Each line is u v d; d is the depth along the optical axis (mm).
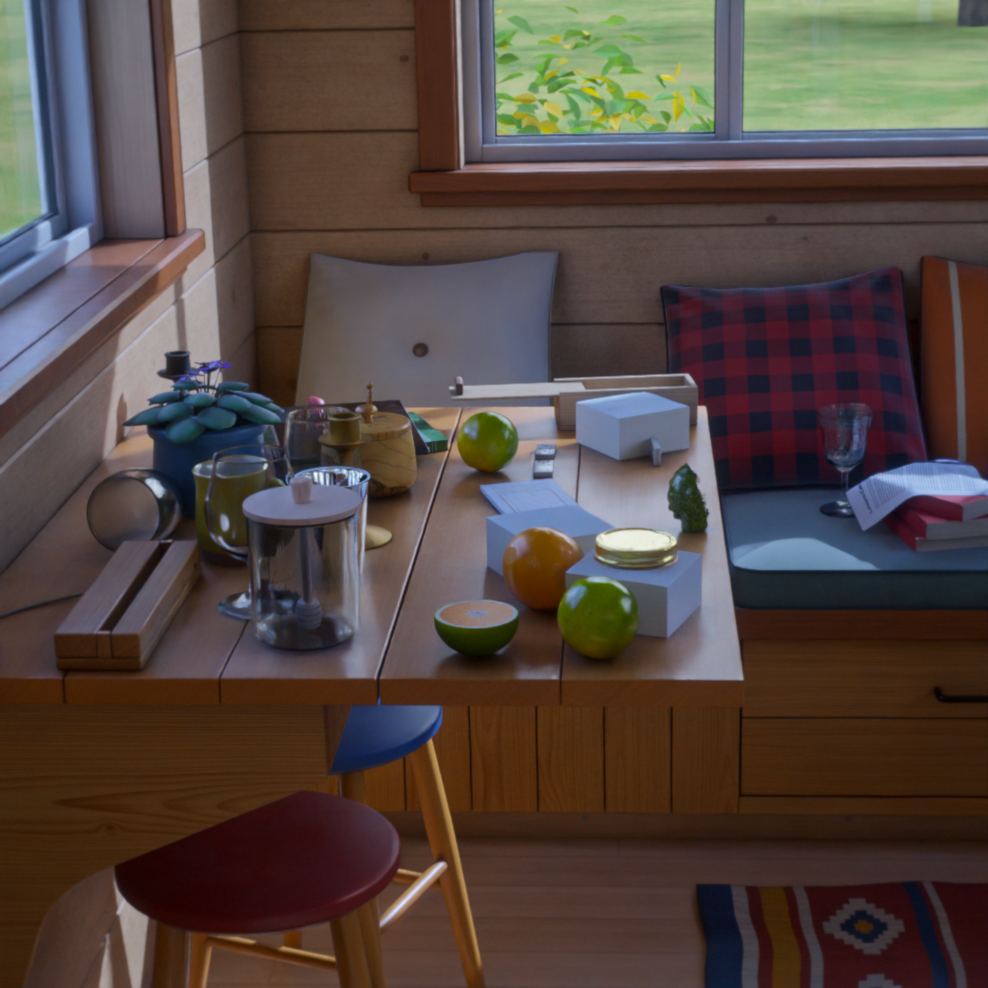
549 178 3410
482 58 3505
